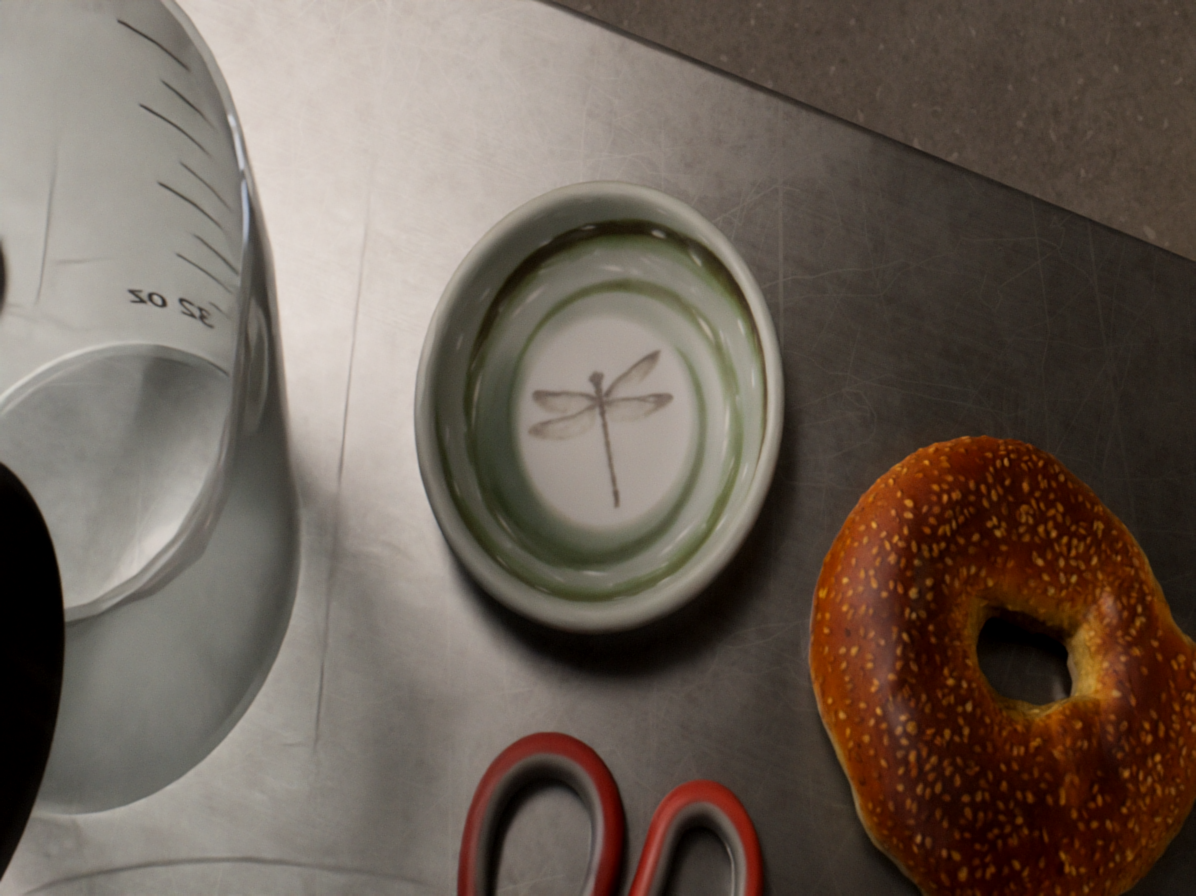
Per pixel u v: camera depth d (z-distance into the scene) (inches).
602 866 18.53
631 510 19.96
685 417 20.41
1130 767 19.13
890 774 18.64
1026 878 18.60
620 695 19.58
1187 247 62.68
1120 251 22.31
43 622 10.47
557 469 20.00
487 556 19.05
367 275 20.81
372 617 19.49
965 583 19.57
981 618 19.85
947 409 21.26
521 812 19.02
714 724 19.62
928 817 18.55
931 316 21.64
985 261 22.00
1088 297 22.03
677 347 20.67
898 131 62.62
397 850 18.71
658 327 20.72
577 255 20.73
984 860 18.54
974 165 62.59
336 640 19.35
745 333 20.48
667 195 20.70
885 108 62.86
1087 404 21.54
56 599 10.54
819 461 20.82
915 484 19.73
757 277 21.49
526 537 19.61
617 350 20.58
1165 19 65.78
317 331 20.49
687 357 20.64
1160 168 63.61
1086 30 65.13
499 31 22.13
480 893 18.27
